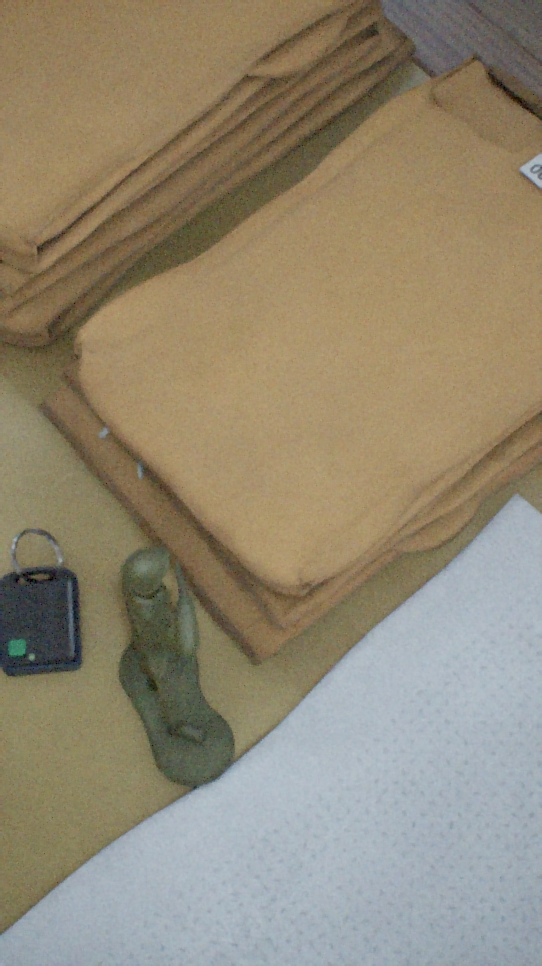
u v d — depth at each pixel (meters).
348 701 0.718
